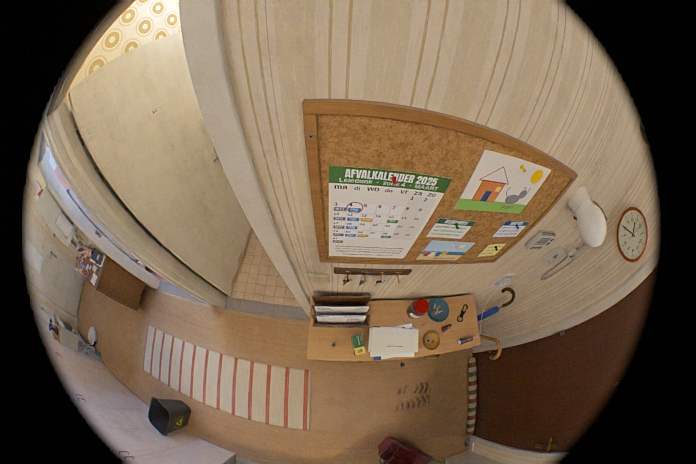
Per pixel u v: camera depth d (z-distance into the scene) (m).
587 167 0.193
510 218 0.374
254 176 0.314
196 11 0.077
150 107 0.538
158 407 0.662
